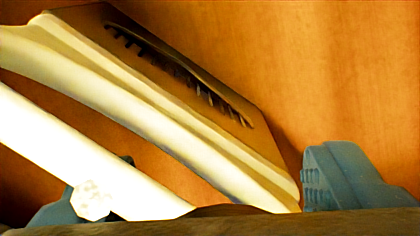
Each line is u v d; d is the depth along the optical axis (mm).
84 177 71
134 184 73
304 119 212
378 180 80
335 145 93
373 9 200
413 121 212
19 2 199
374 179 80
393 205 71
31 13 200
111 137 214
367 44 204
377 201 72
